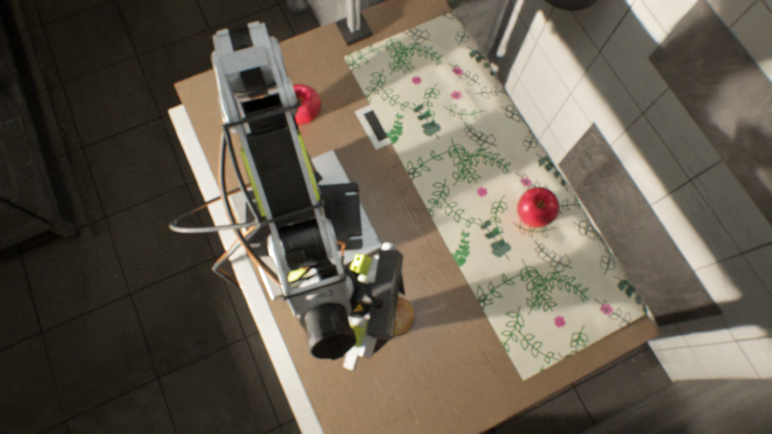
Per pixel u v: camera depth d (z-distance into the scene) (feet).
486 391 2.827
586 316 2.959
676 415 4.118
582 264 3.041
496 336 2.920
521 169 3.236
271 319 2.938
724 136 3.524
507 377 2.851
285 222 2.042
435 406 2.798
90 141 6.171
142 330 5.497
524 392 2.828
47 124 6.231
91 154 6.117
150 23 6.709
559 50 4.858
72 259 5.720
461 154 3.266
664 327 5.137
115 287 5.631
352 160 3.244
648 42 3.814
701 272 4.308
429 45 3.511
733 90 3.313
